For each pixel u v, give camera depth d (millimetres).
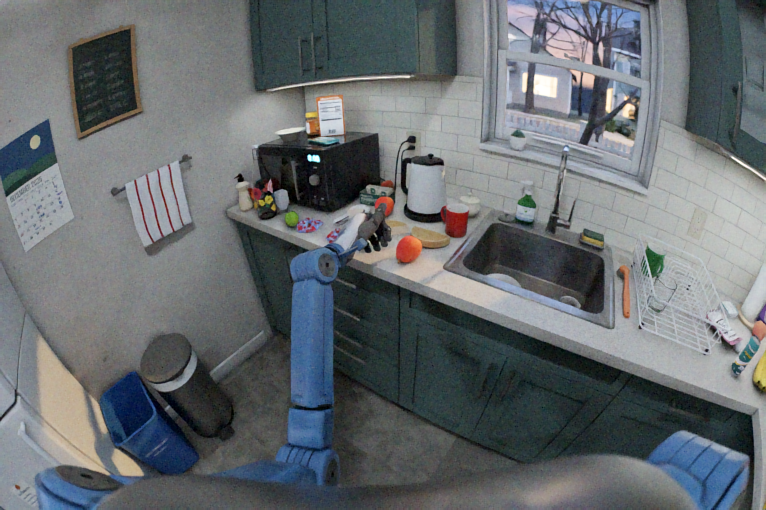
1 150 306
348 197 1269
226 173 1289
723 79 251
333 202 1204
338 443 1290
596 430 726
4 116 264
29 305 556
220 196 1303
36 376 415
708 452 90
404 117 1249
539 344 743
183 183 1114
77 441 458
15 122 327
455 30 902
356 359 1265
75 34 390
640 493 58
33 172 481
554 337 650
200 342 1415
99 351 895
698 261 711
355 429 1356
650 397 563
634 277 758
